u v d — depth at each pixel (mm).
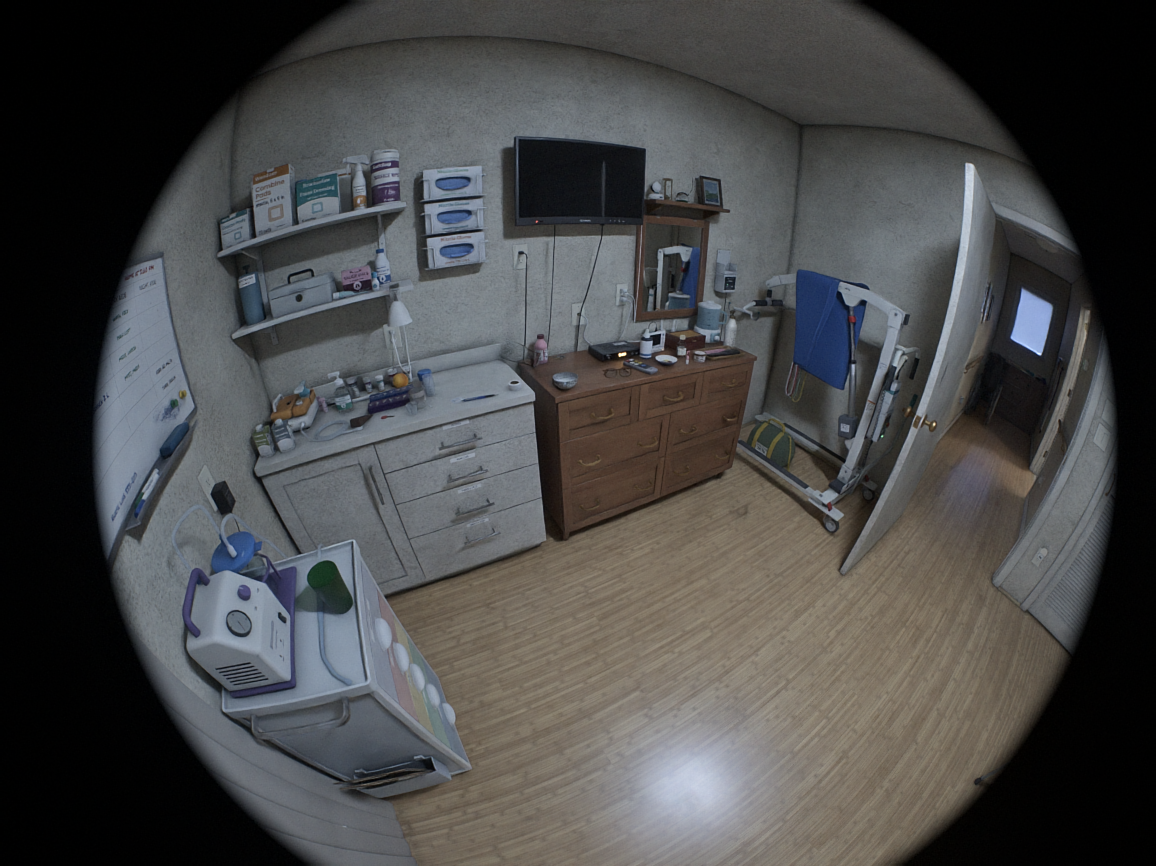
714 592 1734
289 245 1041
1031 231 896
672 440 1978
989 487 2347
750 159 1869
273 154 799
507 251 1548
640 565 1883
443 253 1363
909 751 901
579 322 1869
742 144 1789
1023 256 2713
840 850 636
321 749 567
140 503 323
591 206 1518
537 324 1802
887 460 2198
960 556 1761
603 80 1280
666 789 977
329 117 849
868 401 1866
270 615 519
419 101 1004
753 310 2510
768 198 2085
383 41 748
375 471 1258
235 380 941
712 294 2256
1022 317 3149
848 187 1824
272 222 843
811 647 1433
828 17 547
